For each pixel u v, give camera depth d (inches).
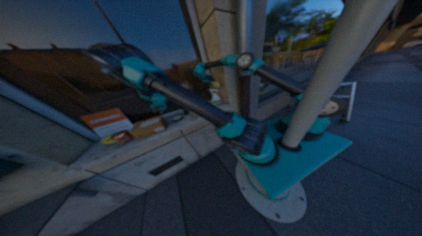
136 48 8.41
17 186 16.25
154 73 8.47
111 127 25.64
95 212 26.13
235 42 26.88
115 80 48.49
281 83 16.26
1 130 14.36
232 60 19.82
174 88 8.73
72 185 19.49
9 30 15.53
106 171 23.00
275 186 10.24
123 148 21.29
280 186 10.17
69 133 22.04
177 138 31.20
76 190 20.75
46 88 32.61
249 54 17.24
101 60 6.95
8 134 14.71
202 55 31.69
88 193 22.22
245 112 39.79
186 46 30.05
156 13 23.58
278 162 12.64
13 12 15.11
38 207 16.46
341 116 50.68
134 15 21.85
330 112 13.03
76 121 22.90
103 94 48.37
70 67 39.47
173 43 28.12
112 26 20.87
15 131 15.45
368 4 4.81
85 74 42.41
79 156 21.26
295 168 11.62
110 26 20.72
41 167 16.81
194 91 93.78
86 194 21.84
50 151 17.69
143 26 23.36
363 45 5.70
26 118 17.34
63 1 16.84
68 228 23.98
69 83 41.87
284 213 22.61
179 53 72.36
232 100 37.70
